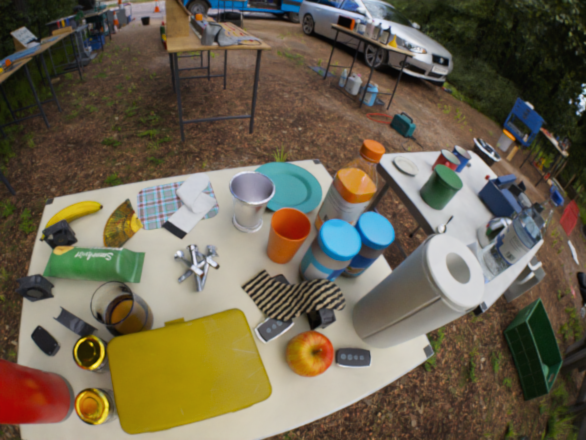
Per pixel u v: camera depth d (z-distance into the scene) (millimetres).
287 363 346
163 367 285
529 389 568
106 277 400
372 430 731
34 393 208
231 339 316
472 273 232
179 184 613
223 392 270
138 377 273
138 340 305
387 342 339
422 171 730
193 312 415
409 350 366
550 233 1512
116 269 395
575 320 749
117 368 277
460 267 253
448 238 268
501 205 572
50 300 399
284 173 653
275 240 427
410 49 3149
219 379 280
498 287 438
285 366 360
